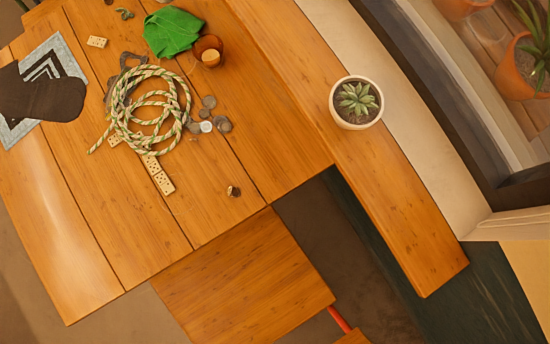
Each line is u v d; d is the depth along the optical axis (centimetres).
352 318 157.6
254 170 90.2
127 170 90.3
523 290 57.2
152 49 92.4
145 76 91.9
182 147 91.0
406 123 76.3
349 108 68.1
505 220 64.4
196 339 112.6
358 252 161.4
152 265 87.3
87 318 157.2
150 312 157.9
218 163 90.5
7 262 160.2
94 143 91.2
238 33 94.9
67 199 89.3
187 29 92.4
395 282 145.2
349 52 78.3
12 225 162.6
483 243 63.6
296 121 91.8
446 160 75.3
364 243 158.2
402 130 76.1
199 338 112.6
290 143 91.1
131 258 87.5
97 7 96.3
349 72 77.7
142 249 87.8
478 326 85.6
